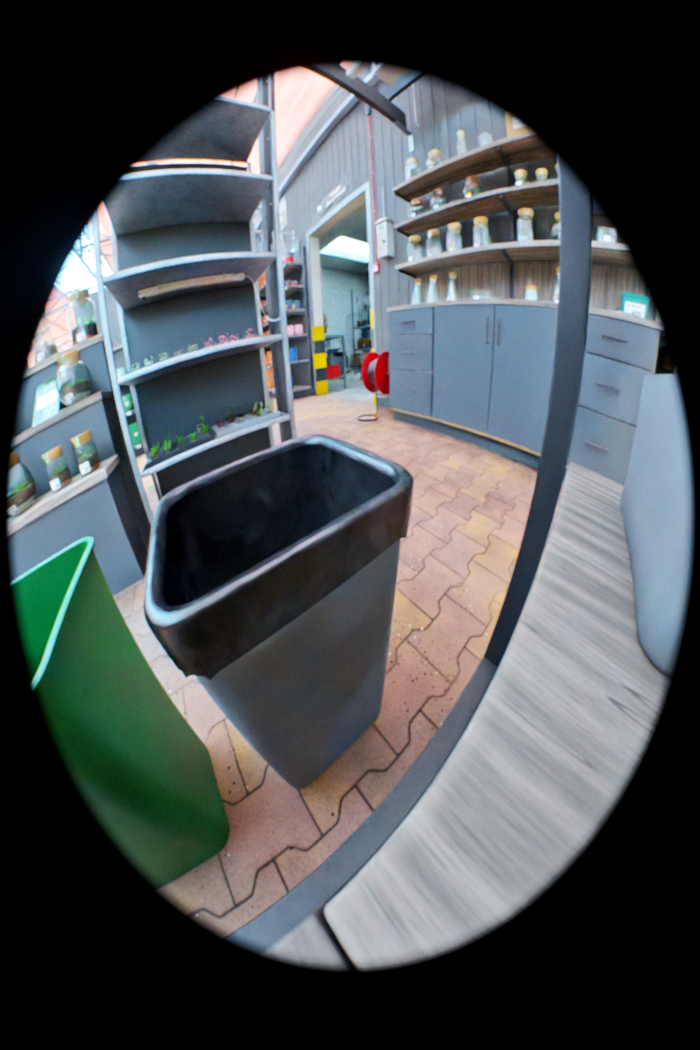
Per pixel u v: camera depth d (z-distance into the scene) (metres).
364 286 8.222
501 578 0.751
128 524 0.805
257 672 0.201
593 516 0.158
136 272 0.607
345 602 0.254
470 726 0.072
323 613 0.236
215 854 0.258
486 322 1.338
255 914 0.201
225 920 0.184
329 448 0.395
